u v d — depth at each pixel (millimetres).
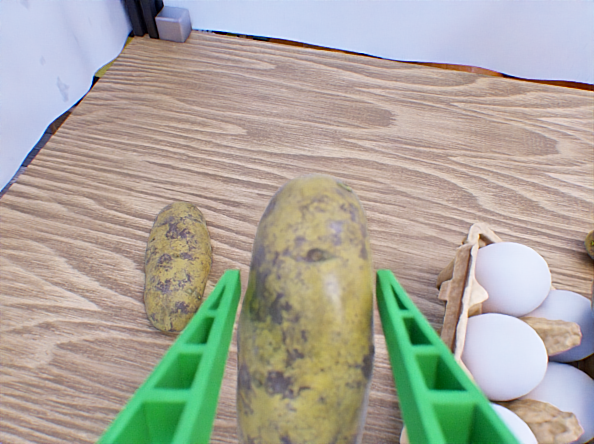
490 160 411
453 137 428
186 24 509
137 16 498
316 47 1017
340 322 115
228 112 443
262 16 506
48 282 326
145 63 489
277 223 129
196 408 84
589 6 423
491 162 409
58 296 320
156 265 299
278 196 138
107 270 333
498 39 469
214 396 99
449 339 225
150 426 89
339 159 408
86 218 362
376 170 400
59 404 276
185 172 394
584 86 997
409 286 331
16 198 372
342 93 465
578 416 223
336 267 119
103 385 284
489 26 462
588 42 451
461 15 458
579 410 223
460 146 421
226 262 340
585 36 447
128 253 343
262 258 129
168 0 509
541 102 463
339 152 413
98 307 315
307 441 115
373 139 424
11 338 301
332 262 119
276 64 493
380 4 461
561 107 459
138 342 301
